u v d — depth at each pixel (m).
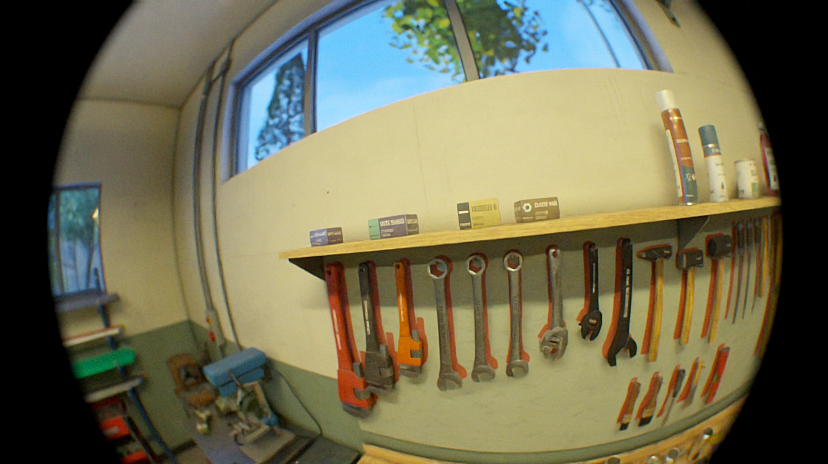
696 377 0.338
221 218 1.214
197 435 0.787
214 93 1.273
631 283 0.463
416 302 0.734
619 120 0.494
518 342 0.579
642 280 0.481
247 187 1.074
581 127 0.545
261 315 1.115
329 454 0.923
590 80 0.509
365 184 0.805
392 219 0.610
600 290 0.534
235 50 1.168
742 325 0.259
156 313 1.406
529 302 0.612
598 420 0.527
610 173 0.527
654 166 0.465
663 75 0.388
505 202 0.649
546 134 0.587
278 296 1.034
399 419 0.806
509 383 0.643
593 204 0.556
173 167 1.683
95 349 0.609
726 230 0.326
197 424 0.845
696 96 0.336
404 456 0.829
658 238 0.455
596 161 0.540
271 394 1.213
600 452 0.538
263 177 1.014
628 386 0.491
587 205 0.564
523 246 0.609
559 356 0.540
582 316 0.556
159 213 1.551
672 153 0.361
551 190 0.599
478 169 0.668
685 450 0.267
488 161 0.656
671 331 0.434
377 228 0.630
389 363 0.726
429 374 0.739
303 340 0.998
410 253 0.727
